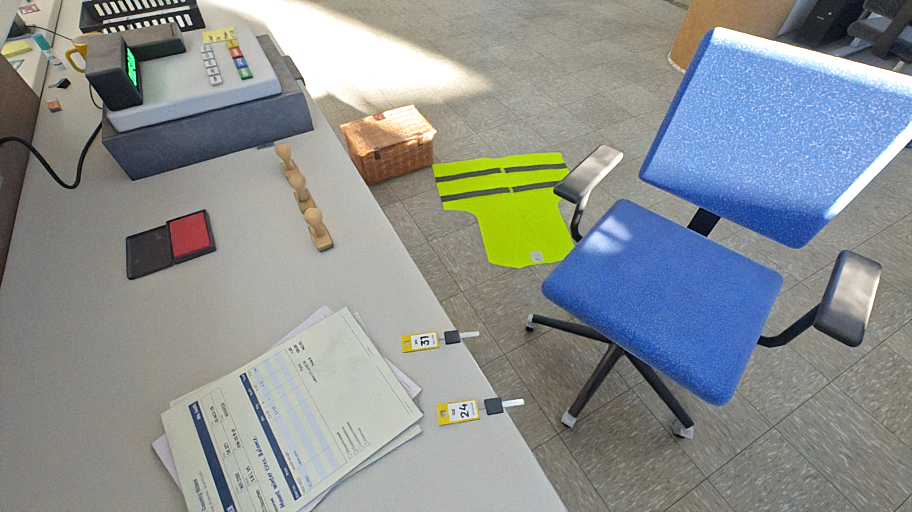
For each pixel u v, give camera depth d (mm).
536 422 1273
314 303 663
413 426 532
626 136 2261
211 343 617
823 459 1201
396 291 677
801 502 1131
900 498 1135
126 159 827
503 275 1644
